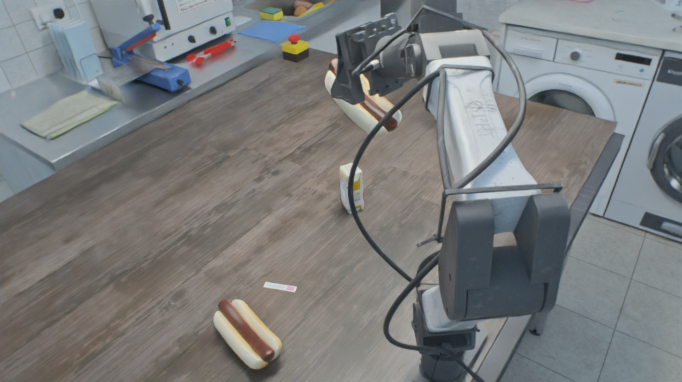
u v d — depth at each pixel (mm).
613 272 2027
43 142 1392
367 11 2374
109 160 1270
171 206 1099
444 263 433
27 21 1676
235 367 764
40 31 1721
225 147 1285
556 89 2040
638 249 2120
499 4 2580
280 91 1529
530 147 1198
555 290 405
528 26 1954
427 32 554
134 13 1675
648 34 1747
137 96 1594
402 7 2889
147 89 1632
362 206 1035
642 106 1913
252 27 2051
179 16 1752
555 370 1695
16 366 788
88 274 945
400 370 742
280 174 1172
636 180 2084
